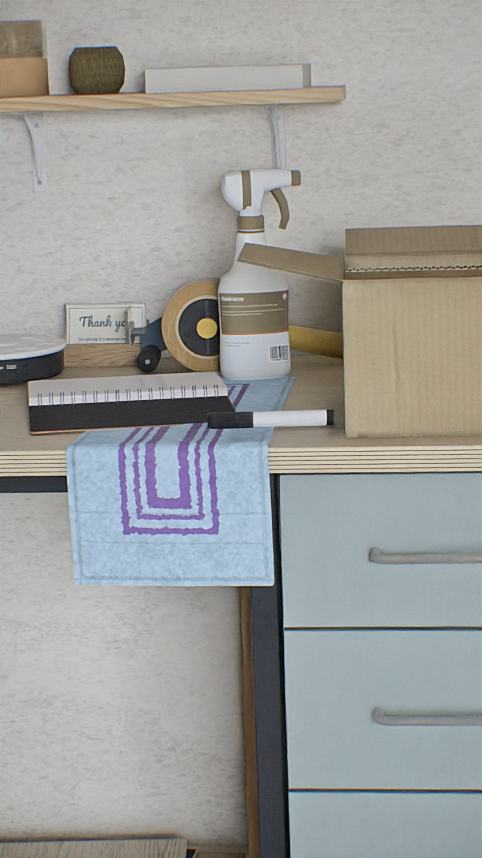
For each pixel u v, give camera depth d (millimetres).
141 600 2767
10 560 2776
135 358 2603
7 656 2803
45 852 2672
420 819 2142
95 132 2651
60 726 2815
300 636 2118
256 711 2160
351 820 2151
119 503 2072
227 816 2814
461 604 2093
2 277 2701
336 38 2595
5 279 2701
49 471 2080
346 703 2126
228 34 2608
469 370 2064
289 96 2486
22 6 2629
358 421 2080
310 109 2616
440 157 2610
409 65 2592
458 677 2108
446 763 2127
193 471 2058
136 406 2279
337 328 2667
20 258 2694
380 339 2063
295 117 2620
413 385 2070
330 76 2605
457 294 2050
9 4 2631
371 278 2034
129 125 2644
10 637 2798
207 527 2067
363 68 2599
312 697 2129
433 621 2099
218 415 2140
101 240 2677
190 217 2659
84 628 2784
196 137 2638
